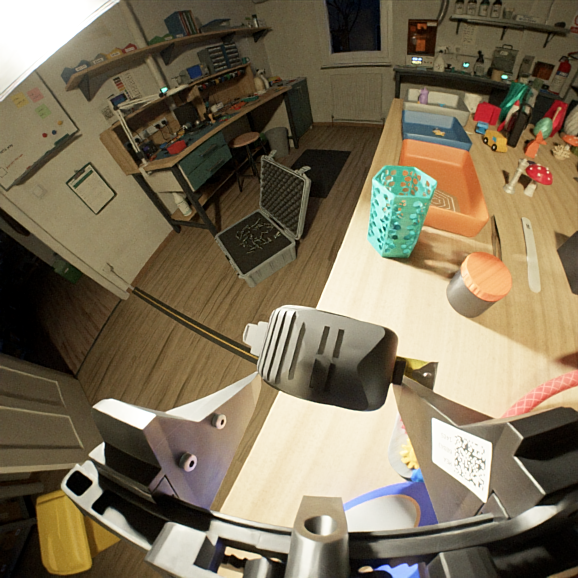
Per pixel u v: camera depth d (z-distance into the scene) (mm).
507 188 269
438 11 988
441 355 179
